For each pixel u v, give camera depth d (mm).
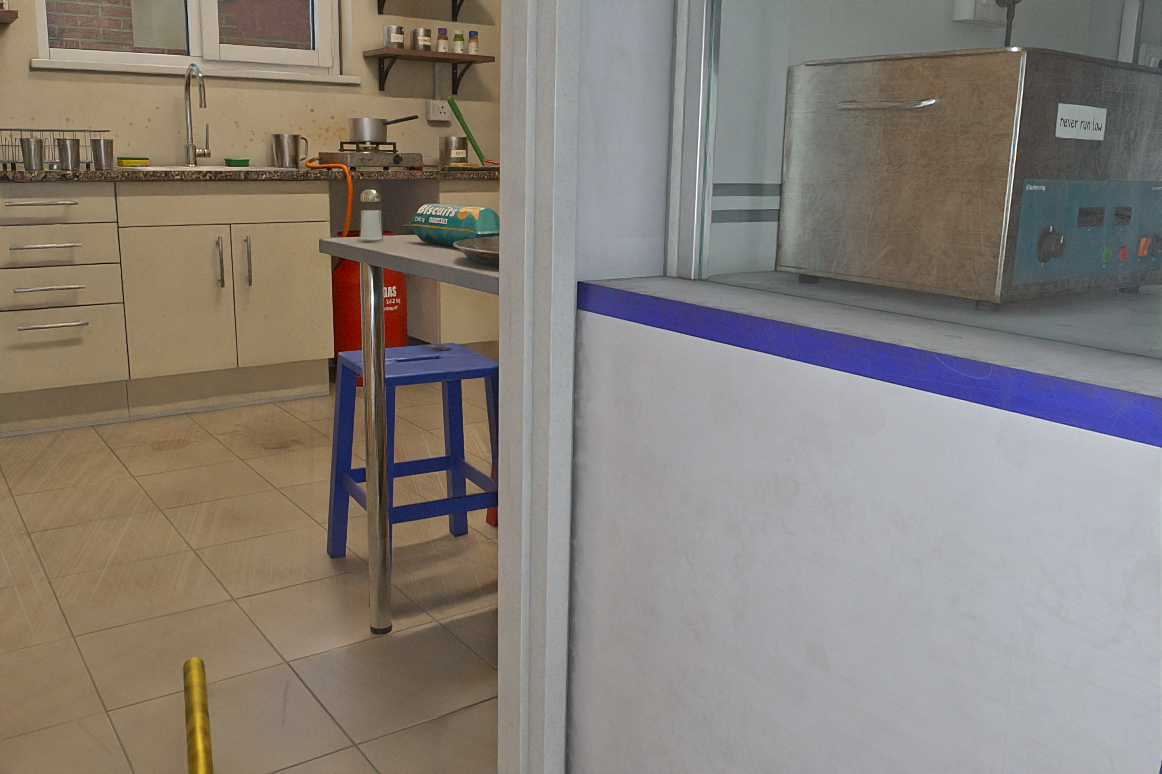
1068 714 653
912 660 754
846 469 786
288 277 3418
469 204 3775
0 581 2034
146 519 2399
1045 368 661
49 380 3034
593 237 1062
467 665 1754
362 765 1458
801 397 816
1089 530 628
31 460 2824
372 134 3669
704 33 1025
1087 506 627
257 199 3301
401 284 3772
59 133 3303
